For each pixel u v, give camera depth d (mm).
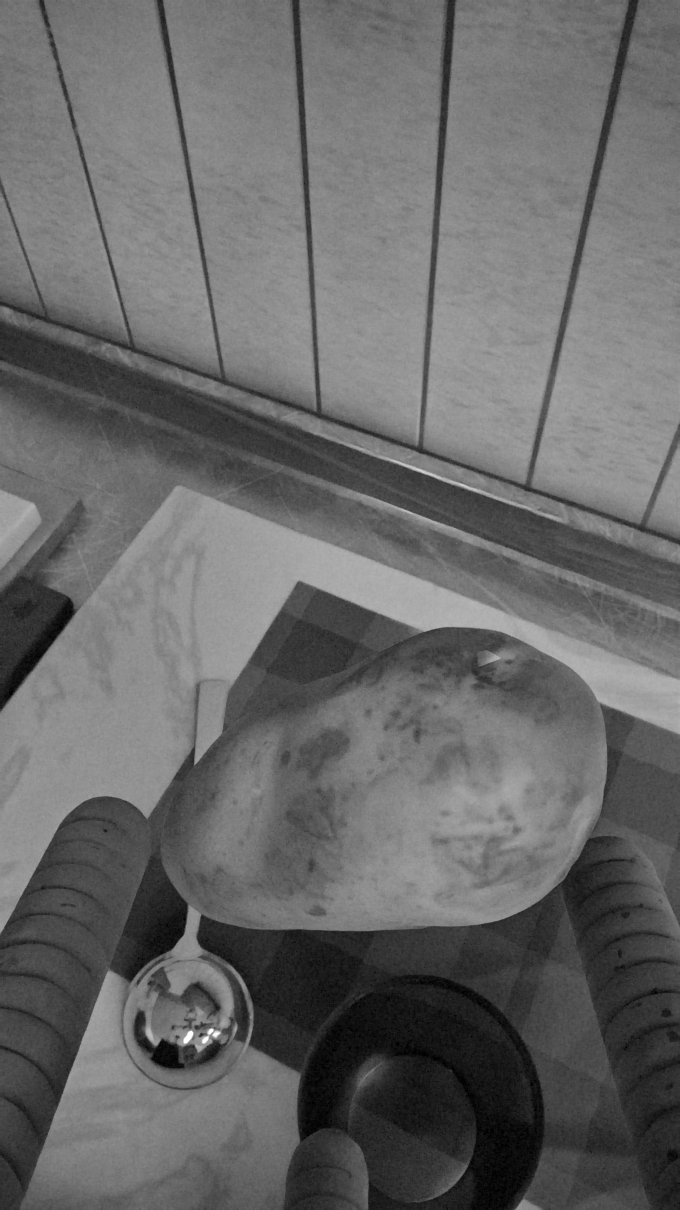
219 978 432
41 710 544
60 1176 417
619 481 581
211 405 665
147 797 514
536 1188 412
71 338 691
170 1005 419
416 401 607
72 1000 130
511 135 443
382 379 606
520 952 466
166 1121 428
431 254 516
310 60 460
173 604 584
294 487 675
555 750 138
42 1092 116
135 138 546
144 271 629
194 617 579
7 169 614
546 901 480
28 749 530
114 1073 439
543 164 447
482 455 618
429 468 618
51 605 606
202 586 591
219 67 485
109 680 554
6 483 658
